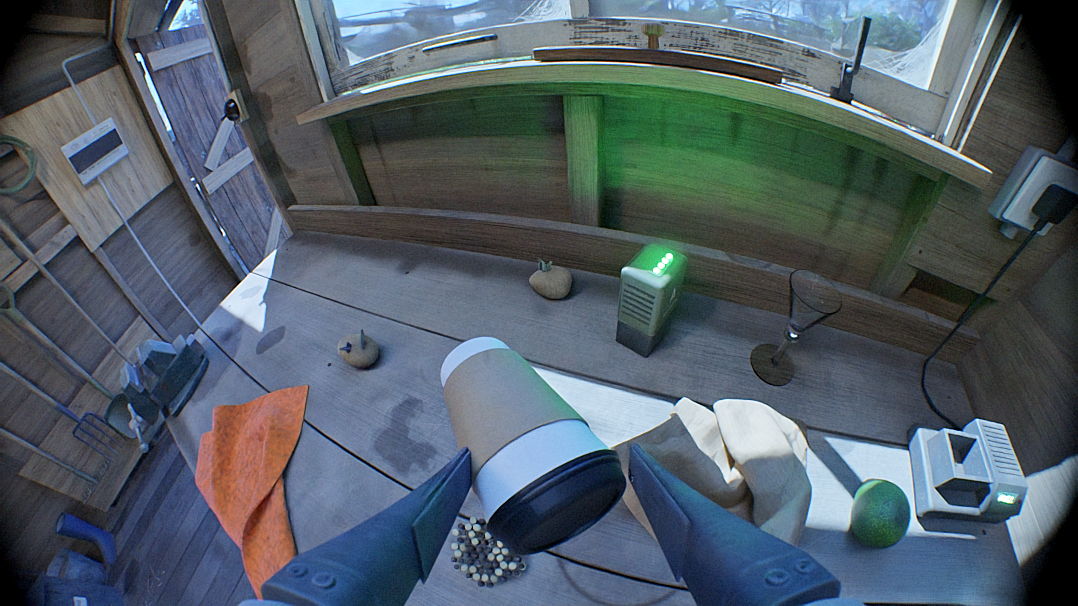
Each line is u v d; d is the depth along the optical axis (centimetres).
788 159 33.7
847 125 20.7
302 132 64.7
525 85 38.5
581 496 11.3
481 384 15.7
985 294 18.3
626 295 35.6
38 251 50.3
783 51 23.8
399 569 6.3
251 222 164.8
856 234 34.2
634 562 24.8
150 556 76.3
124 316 102.8
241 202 154.5
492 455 13.0
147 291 115.8
